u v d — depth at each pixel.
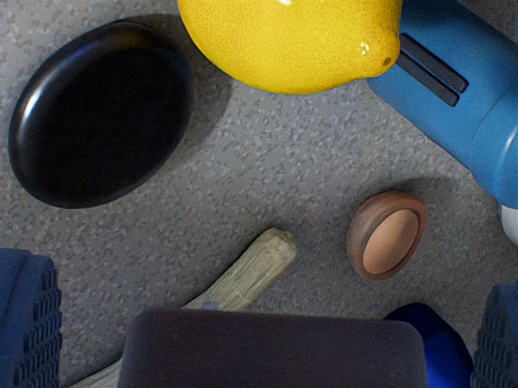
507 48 0.458
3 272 0.218
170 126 0.435
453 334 0.578
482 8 0.511
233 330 0.155
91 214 0.452
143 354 0.151
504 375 0.214
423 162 0.540
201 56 0.443
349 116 0.500
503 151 0.438
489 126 0.441
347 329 0.157
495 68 0.450
